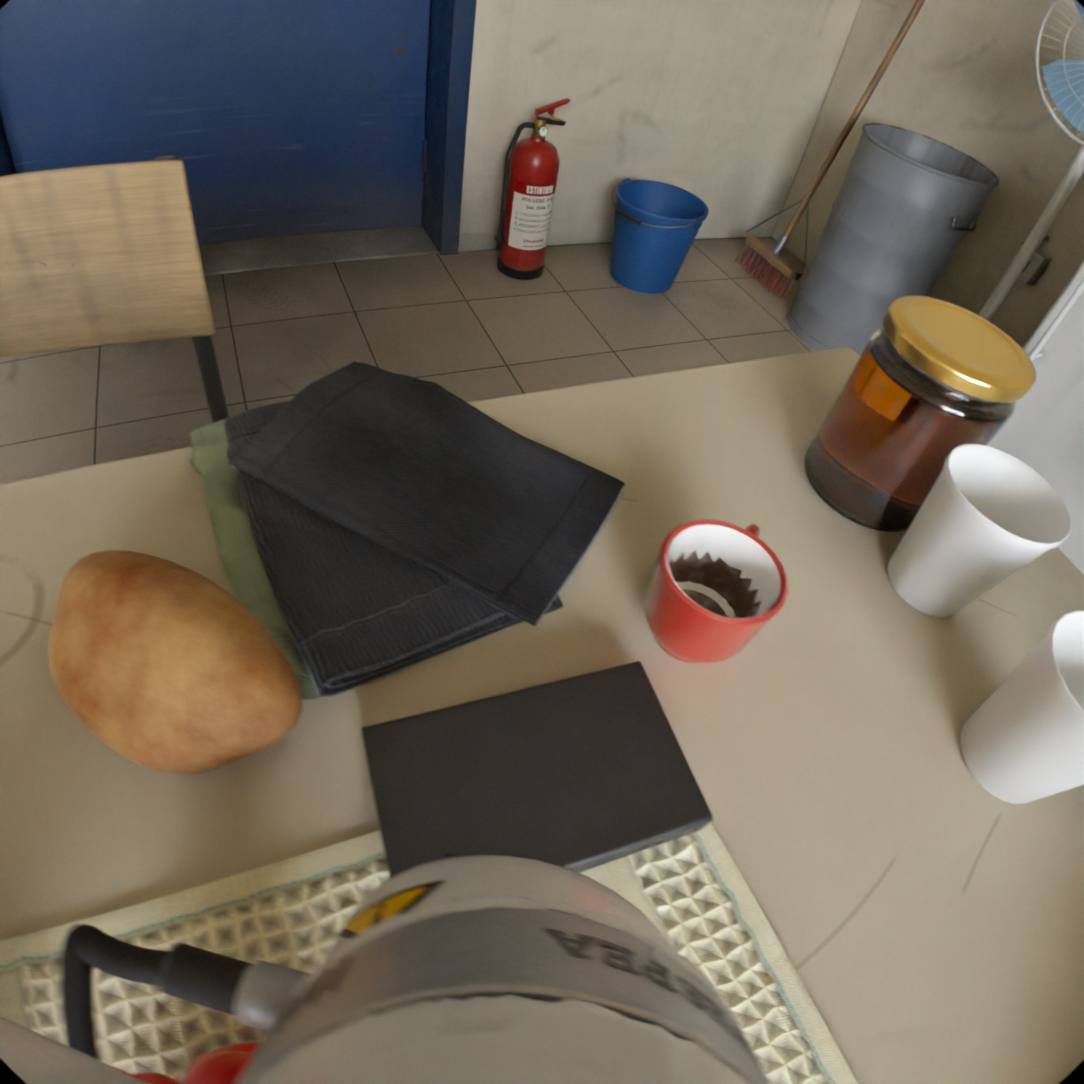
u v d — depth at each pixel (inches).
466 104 67.86
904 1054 8.25
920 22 68.78
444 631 11.41
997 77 62.94
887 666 12.81
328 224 79.31
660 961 3.22
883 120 77.88
